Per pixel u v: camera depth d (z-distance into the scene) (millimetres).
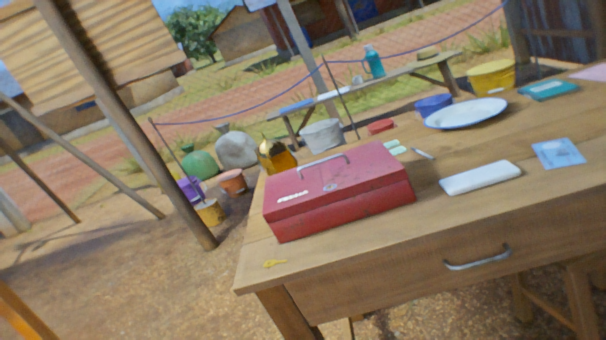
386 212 888
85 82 2400
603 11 2106
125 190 3560
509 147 968
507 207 751
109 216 4345
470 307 1517
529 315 1363
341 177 925
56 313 2667
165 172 2517
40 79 2393
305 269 799
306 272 802
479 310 1490
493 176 836
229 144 4098
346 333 1367
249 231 1042
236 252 2574
